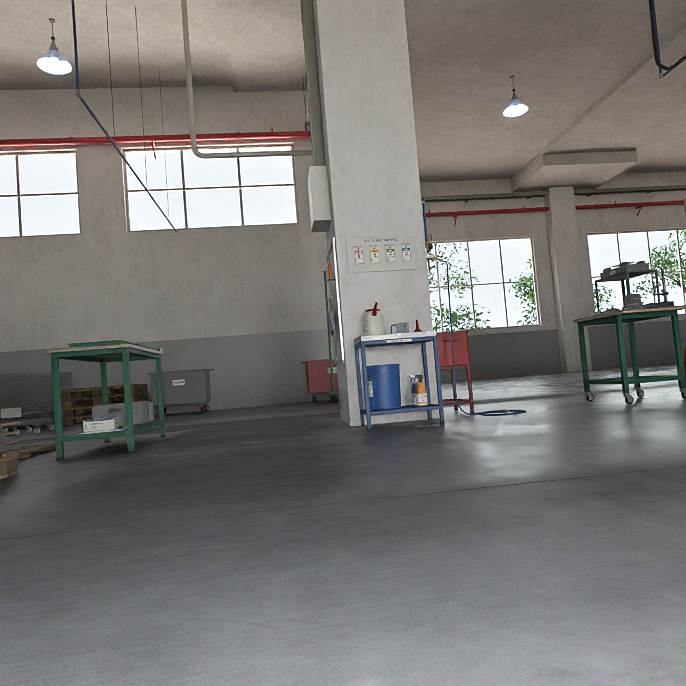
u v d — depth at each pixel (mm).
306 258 10776
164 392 9549
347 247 4902
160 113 10637
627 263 5121
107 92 10552
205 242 10583
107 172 10463
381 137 5008
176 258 10506
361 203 4952
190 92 6041
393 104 5039
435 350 4519
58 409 4115
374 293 4916
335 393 5351
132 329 10341
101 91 10541
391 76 5053
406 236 4966
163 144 10608
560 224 17314
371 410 4552
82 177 10408
